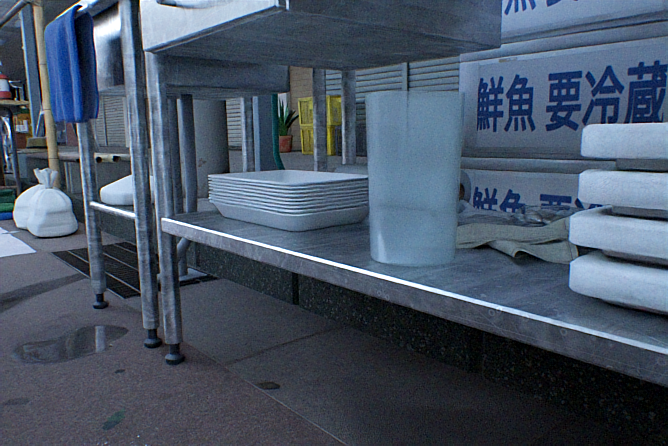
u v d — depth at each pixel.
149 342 1.218
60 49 1.176
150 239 1.184
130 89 1.120
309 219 0.886
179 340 1.128
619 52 1.063
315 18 0.723
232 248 0.867
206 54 1.025
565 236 0.721
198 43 0.903
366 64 1.203
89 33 1.159
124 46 1.107
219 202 1.029
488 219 0.997
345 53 1.037
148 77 1.031
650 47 1.021
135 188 1.158
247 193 0.946
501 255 0.702
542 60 1.182
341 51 1.011
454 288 0.556
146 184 1.163
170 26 0.894
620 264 0.478
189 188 1.452
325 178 1.078
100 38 1.244
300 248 0.763
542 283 0.569
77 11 1.125
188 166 1.433
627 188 0.455
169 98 1.566
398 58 1.115
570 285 0.499
